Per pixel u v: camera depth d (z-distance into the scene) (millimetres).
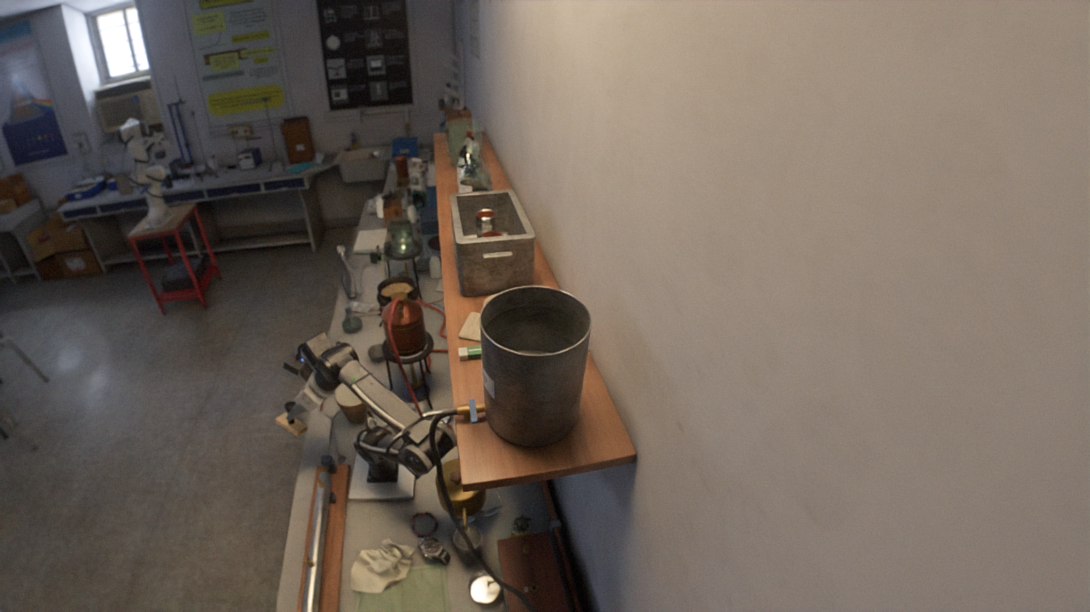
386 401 811
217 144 3397
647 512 489
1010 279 119
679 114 359
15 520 1340
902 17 148
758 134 265
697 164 343
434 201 2365
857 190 193
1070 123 90
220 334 2664
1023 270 114
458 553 851
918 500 157
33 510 1410
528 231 777
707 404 355
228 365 2420
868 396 193
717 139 311
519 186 1150
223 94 3195
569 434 543
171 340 2582
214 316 2829
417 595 798
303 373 932
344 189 3859
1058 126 94
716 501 341
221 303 2965
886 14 156
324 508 898
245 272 3341
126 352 2446
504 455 516
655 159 413
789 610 240
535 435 511
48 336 2510
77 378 2194
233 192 3172
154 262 3477
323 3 3017
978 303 133
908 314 168
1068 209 95
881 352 185
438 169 1414
